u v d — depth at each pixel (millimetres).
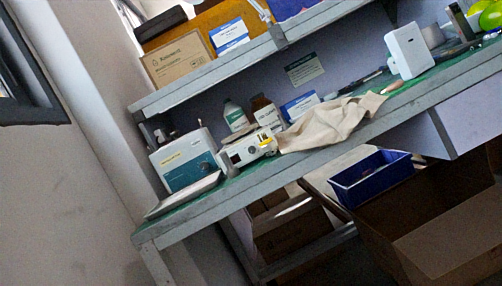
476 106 611
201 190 650
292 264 1417
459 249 855
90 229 713
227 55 997
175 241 610
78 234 666
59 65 891
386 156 2043
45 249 563
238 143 686
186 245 945
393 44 665
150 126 1079
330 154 605
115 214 850
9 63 820
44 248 562
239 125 1194
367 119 601
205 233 1201
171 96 1003
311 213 1518
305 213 1519
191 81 1001
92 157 888
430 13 1137
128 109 1078
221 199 606
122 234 832
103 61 1081
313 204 1565
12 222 526
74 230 660
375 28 1351
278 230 1530
